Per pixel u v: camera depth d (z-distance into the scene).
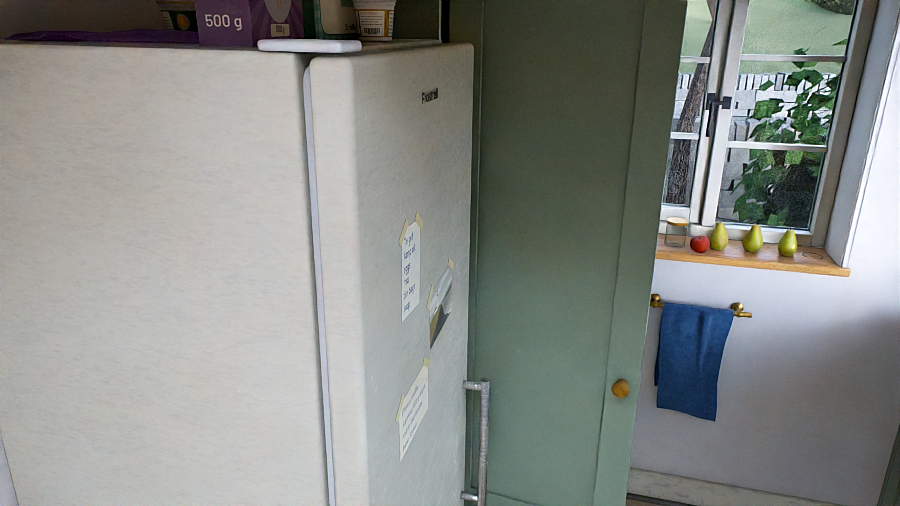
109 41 0.907
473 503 1.659
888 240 2.113
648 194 1.254
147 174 0.808
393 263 0.899
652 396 2.508
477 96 1.323
